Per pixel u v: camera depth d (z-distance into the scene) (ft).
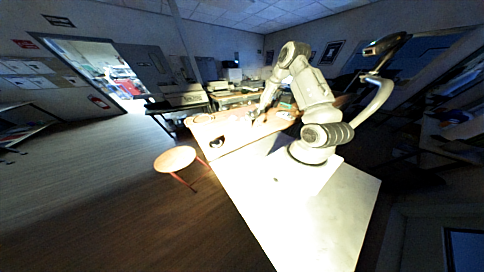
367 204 1.121
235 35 10.874
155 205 3.438
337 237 0.903
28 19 5.520
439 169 3.203
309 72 0.741
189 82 5.634
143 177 4.312
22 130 6.326
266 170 1.348
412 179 3.056
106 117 9.474
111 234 2.840
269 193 1.218
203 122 2.796
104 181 4.160
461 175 2.815
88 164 4.887
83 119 9.018
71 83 7.495
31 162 4.988
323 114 0.680
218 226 2.985
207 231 2.894
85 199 3.592
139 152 5.579
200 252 2.565
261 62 14.113
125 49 7.635
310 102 0.746
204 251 2.579
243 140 2.108
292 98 3.942
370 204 1.121
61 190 3.854
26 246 2.649
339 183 1.324
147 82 9.469
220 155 1.844
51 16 5.758
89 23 6.442
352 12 6.948
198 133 2.330
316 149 0.781
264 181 1.346
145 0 6.061
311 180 0.860
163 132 7.296
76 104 8.274
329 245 0.862
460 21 4.817
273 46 12.260
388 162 4.063
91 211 3.293
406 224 3.018
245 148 1.895
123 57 7.852
